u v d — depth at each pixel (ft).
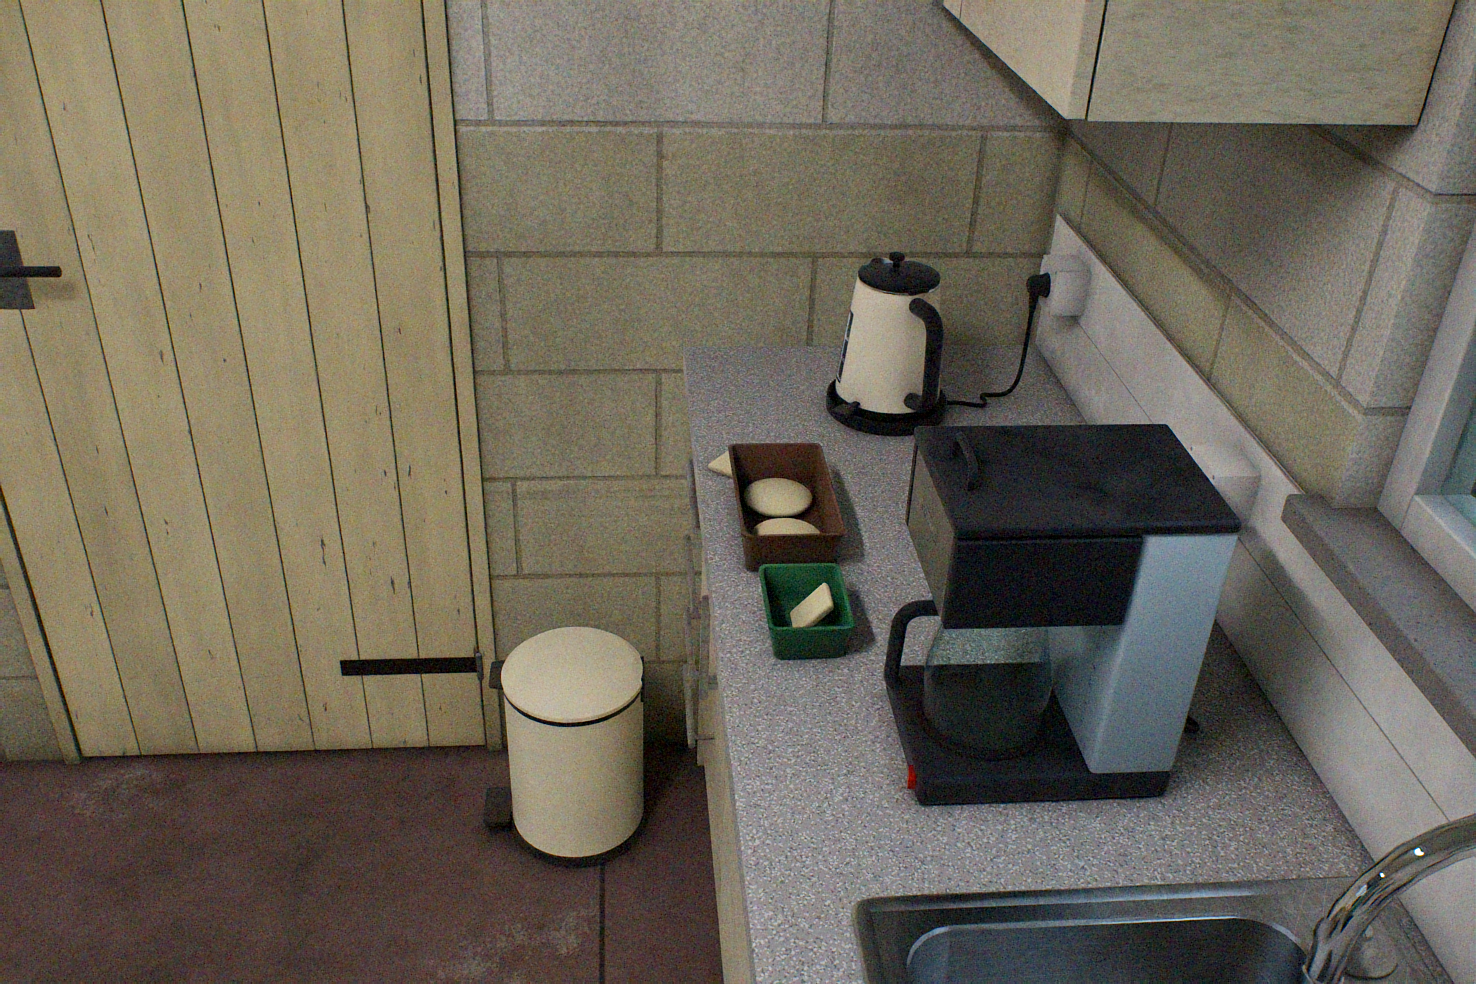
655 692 8.458
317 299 6.858
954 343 7.312
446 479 7.489
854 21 6.351
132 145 6.368
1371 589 3.861
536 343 7.106
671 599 8.079
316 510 7.527
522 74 6.355
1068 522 3.614
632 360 7.206
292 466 7.364
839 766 4.281
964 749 4.183
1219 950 3.854
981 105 6.618
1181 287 5.376
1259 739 4.461
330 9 6.115
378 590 7.852
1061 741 4.250
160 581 7.693
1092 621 3.788
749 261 6.957
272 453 7.311
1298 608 4.418
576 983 7.048
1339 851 4.029
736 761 4.285
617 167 6.634
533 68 6.344
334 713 8.318
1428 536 3.990
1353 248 4.114
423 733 8.464
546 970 7.114
